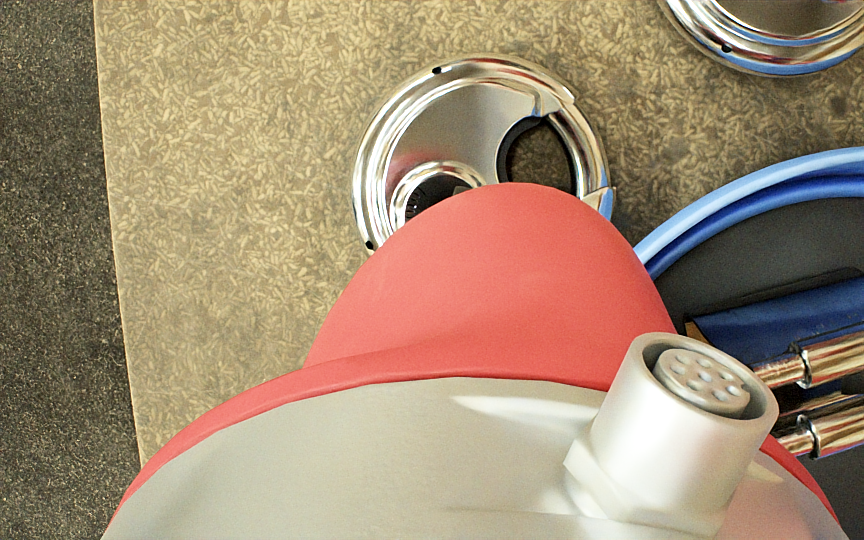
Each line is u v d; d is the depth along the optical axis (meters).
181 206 0.219
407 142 0.187
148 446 0.235
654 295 0.085
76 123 1.117
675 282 0.210
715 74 0.201
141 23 0.210
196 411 0.231
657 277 0.210
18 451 1.231
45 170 1.135
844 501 0.214
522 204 0.091
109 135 0.217
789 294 0.195
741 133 0.203
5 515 1.259
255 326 0.224
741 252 0.206
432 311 0.072
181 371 0.229
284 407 0.056
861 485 0.213
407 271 0.085
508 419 0.052
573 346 0.060
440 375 0.056
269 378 0.227
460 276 0.077
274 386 0.060
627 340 0.065
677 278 0.209
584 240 0.084
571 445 0.051
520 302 0.069
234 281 0.222
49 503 1.245
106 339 1.178
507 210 0.090
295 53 0.209
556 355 0.058
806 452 0.172
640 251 0.180
